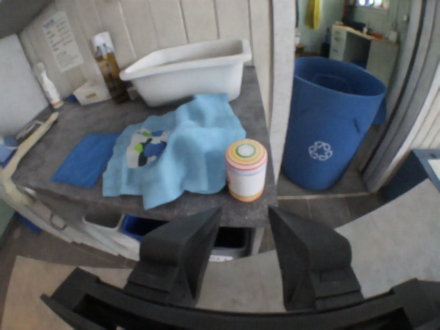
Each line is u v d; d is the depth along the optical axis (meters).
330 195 1.118
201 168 0.259
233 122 0.355
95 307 0.051
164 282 0.057
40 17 0.503
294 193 1.195
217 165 0.289
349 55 2.014
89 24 0.558
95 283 0.054
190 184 0.258
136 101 0.542
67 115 0.612
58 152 0.411
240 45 0.496
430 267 0.111
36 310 0.149
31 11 0.425
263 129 0.342
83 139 0.430
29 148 0.462
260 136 0.329
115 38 0.607
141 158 0.314
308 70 1.102
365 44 1.813
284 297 0.077
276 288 0.179
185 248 0.071
